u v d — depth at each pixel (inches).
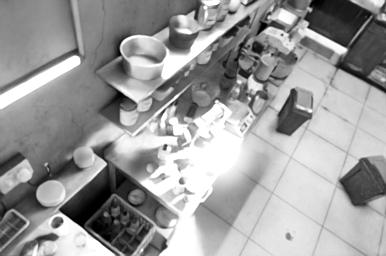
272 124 140.50
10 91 36.17
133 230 81.42
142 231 85.47
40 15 34.25
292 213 112.82
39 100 42.33
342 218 116.45
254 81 93.74
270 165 124.89
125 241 82.72
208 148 81.47
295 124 130.29
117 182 94.91
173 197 70.11
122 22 48.30
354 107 163.19
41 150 49.76
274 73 129.86
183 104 89.73
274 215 110.57
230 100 86.62
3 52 32.95
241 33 88.36
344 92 169.92
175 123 81.39
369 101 169.89
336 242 109.36
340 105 161.49
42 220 51.38
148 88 49.71
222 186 113.34
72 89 47.33
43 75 39.05
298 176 124.57
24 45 34.77
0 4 29.54
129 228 82.96
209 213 105.26
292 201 116.19
